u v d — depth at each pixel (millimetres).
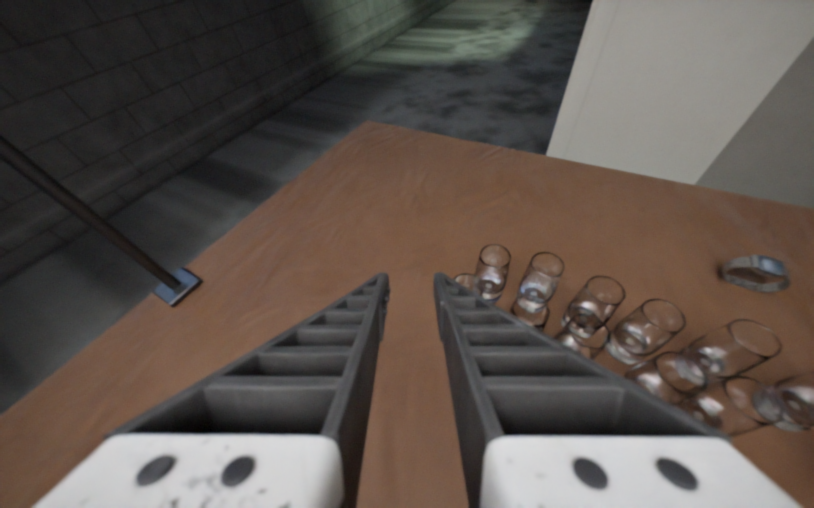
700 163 589
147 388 418
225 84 2319
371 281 131
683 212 529
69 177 1751
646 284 446
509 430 63
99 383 430
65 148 1699
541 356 72
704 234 494
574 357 70
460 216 578
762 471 300
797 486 291
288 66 2731
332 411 53
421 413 364
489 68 2948
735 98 502
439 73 2991
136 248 446
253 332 459
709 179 600
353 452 61
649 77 537
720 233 492
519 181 629
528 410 62
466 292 116
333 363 74
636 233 510
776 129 503
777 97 477
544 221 548
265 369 75
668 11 470
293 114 2707
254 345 445
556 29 3505
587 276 465
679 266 460
